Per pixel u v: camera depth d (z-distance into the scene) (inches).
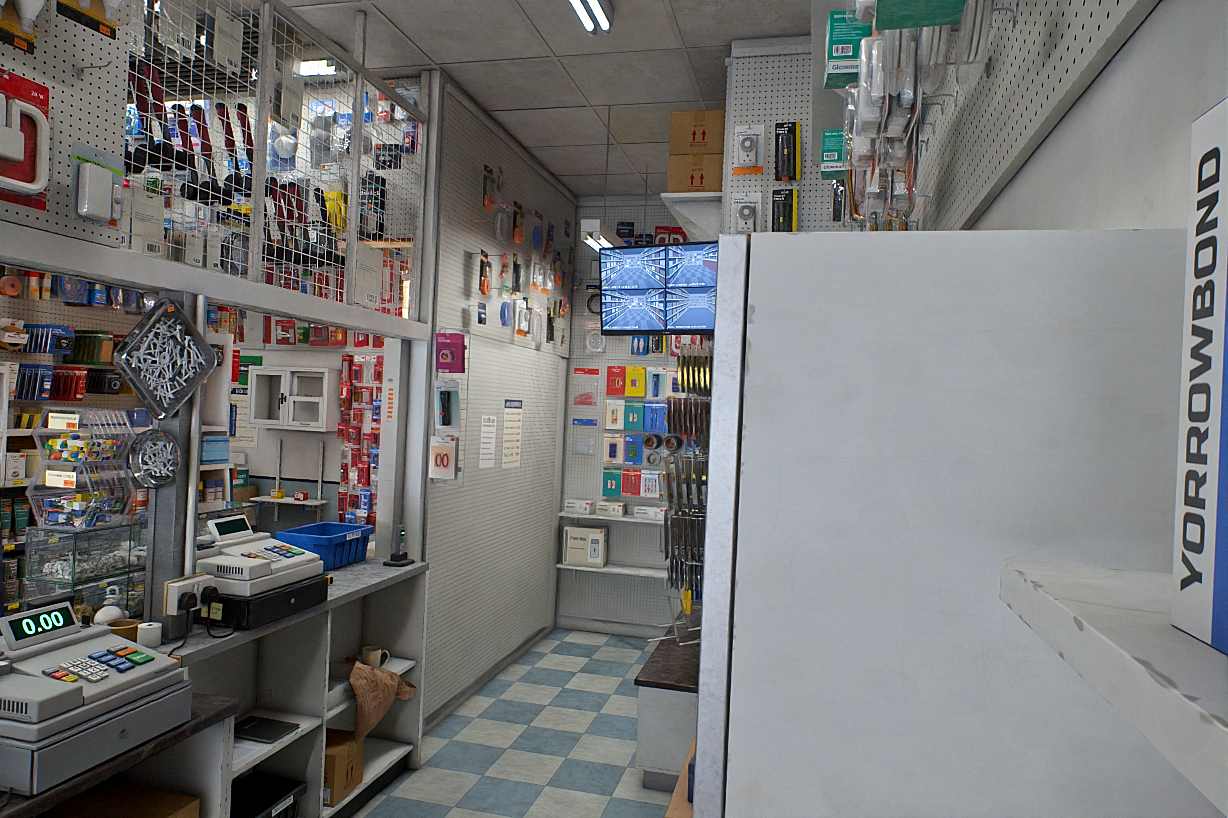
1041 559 18.74
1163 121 26.33
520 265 182.39
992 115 49.47
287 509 260.64
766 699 20.22
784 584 20.15
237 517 110.55
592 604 234.70
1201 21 23.95
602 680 193.47
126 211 91.79
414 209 154.71
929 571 19.33
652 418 226.26
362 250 143.16
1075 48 33.44
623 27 131.55
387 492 149.21
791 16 125.43
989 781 18.95
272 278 257.01
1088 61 31.70
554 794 135.58
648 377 227.96
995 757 18.92
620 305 136.53
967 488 19.15
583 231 156.39
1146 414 18.26
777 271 20.29
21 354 158.69
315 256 122.57
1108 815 18.34
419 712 142.35
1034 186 41.98
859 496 19.74
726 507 20.60
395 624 143.69
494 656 189.50
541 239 193.90
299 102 123.68
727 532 20.58
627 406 228.36
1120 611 10.55
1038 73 39.13
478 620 179.23
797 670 20.04
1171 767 18.04
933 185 74.37
